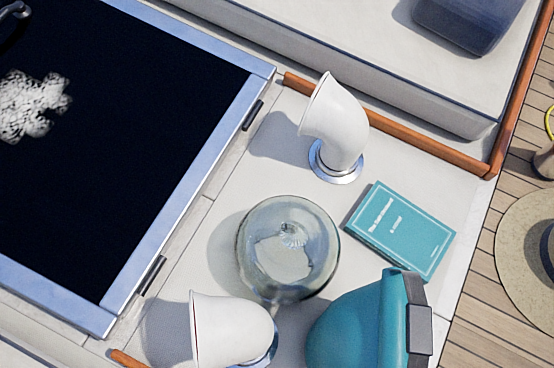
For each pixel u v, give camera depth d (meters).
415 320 0.595
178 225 0.927
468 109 1.032
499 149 1.087
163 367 0.866
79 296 0.850
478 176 1.093
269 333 0.768
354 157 0.982
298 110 1.119
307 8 1.090
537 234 1.029
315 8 1.093
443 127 1.112
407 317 0.598
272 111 1.111
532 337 0.954
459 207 1.056
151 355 0.872
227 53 1.096
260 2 1.084
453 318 0.955
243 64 1.088
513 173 1.105
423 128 1.132
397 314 0.678
